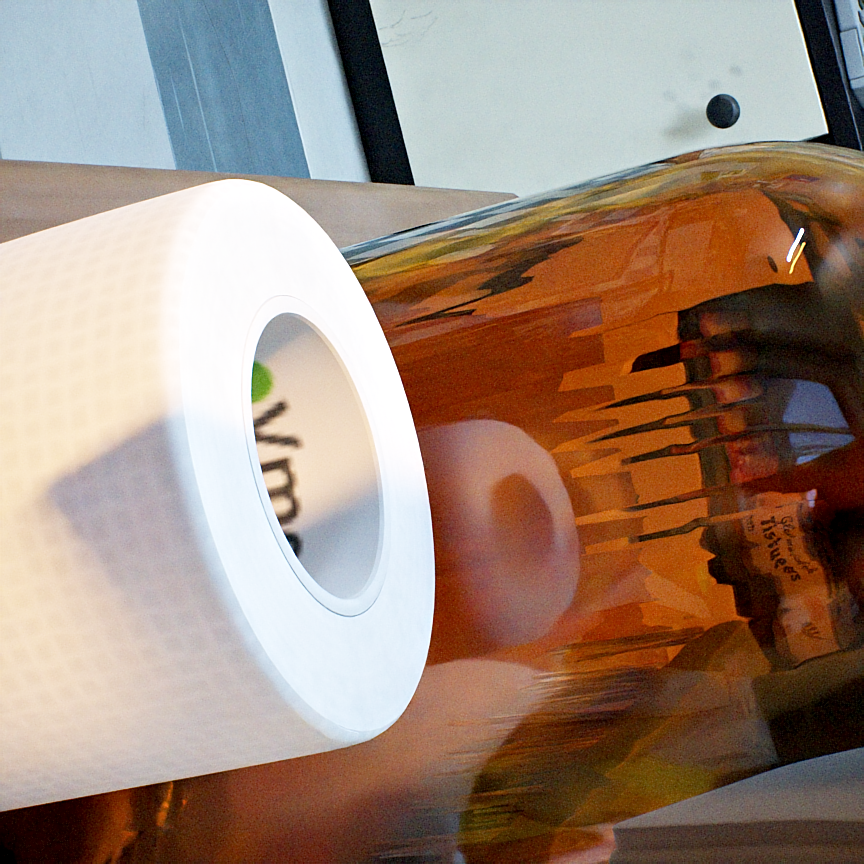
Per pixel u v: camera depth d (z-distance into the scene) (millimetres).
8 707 173
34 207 305
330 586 188
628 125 2381
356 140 2520
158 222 174
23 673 171
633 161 2382
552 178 2412
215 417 168
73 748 176
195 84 2180
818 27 2308
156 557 164
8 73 1859
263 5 2371
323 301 190
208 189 178
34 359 169
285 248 186
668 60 2362
